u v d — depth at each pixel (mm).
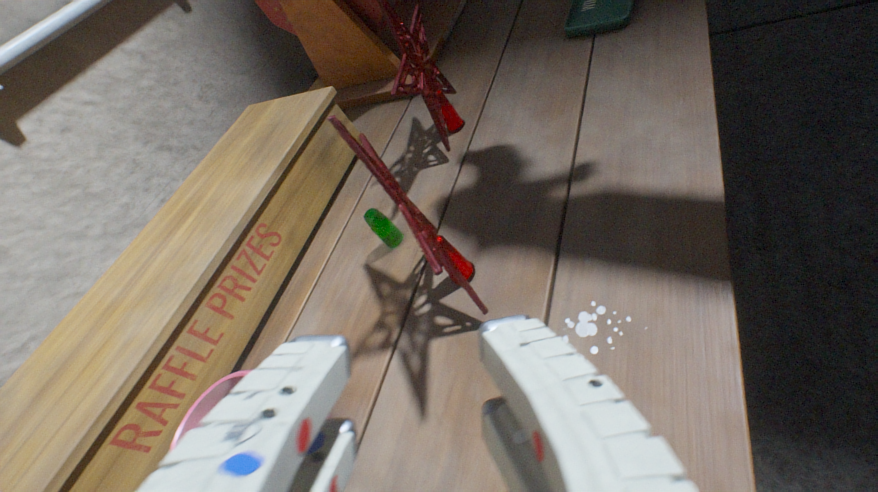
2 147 534
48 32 557
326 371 124
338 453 133
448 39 766
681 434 274
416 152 583
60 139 579
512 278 397
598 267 370
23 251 543
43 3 575
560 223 416
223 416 103
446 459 318
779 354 921
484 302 392
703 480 256
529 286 384
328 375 125
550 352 128
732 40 1591
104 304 444
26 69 556
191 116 722
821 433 818
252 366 451
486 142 538
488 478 300
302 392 114
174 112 699
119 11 645
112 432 355
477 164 518
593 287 360
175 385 395
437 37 745
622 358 316
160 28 691
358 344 416
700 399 281
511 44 669
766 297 1000
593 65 554
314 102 565
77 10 584
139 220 648
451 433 329
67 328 441
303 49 934
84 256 591
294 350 132
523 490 120
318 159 555
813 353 900
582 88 533
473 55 693
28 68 558
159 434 382
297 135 524
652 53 524
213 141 751
